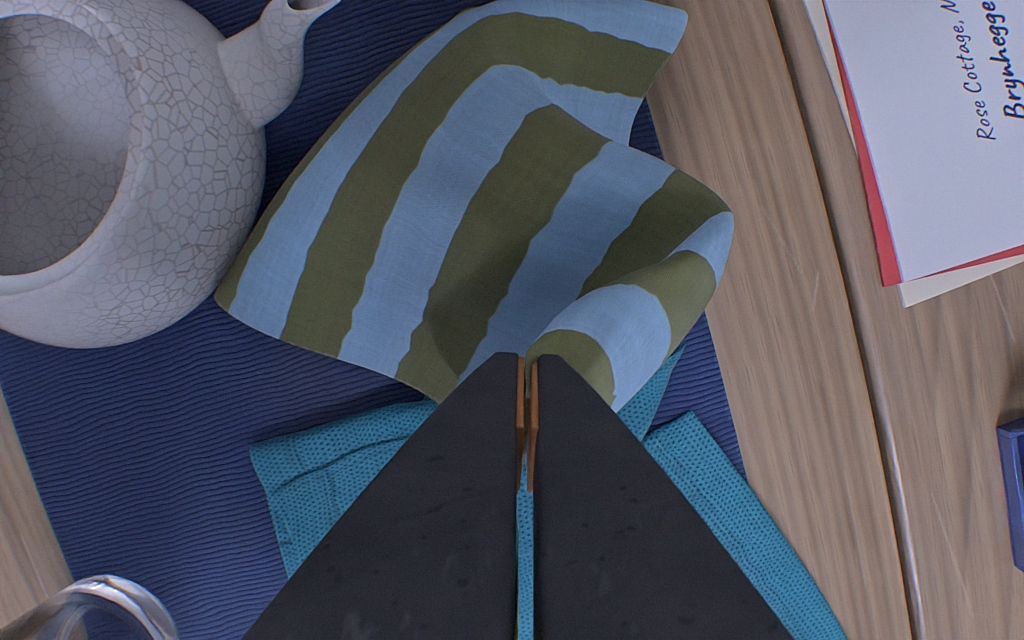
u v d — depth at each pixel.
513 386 0.146
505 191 0.211
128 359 0.298
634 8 0.253
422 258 0.230
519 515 0.284
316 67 0.287
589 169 0.209
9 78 0.266
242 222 0.256
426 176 0.217
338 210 0.233
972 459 0.319
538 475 0.127
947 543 0.324
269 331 0.254
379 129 0.227
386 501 0.115
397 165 0.222
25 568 0.312
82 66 0.275
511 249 0.216
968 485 0.321
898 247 0.300
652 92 0.296
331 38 0.286
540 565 0.110
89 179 0.282
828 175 0.303
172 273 0.238
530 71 0.230
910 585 0.328
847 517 0.320
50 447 0.302
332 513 0.299
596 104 0.270
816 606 0.322
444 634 0.094
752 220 0.303
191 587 0.311
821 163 0.304
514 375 0.149
